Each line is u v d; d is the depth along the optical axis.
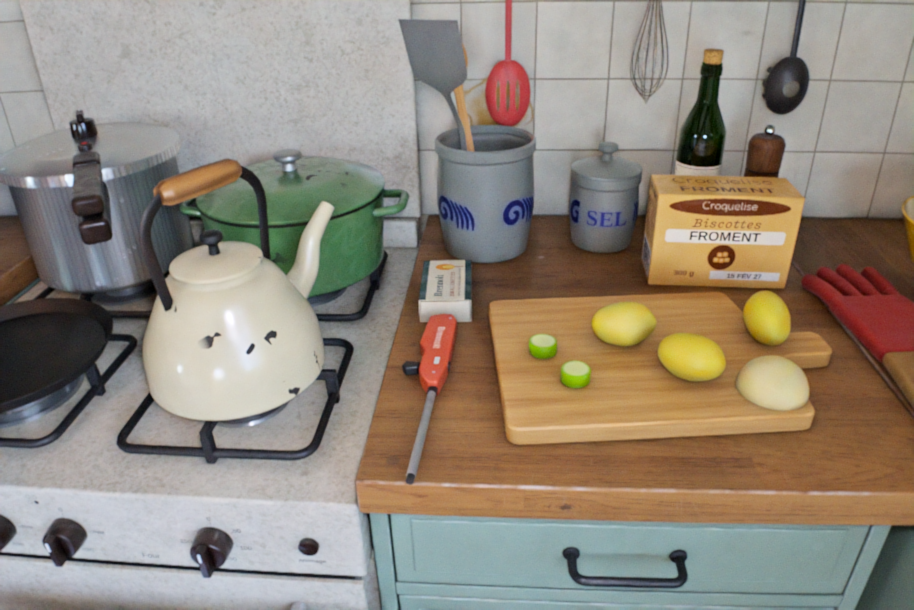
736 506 0.573
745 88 0.984
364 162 1.053
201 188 0.629
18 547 0.692
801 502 0.566
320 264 0.856
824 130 1.005
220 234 0.665
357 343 0.861
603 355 0.713
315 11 0.948
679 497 0.572
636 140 1.035
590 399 0.649
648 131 1.027
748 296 0.854
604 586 0.628
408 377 0.722
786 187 0.840
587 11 0.950
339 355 0.838
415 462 0.589
